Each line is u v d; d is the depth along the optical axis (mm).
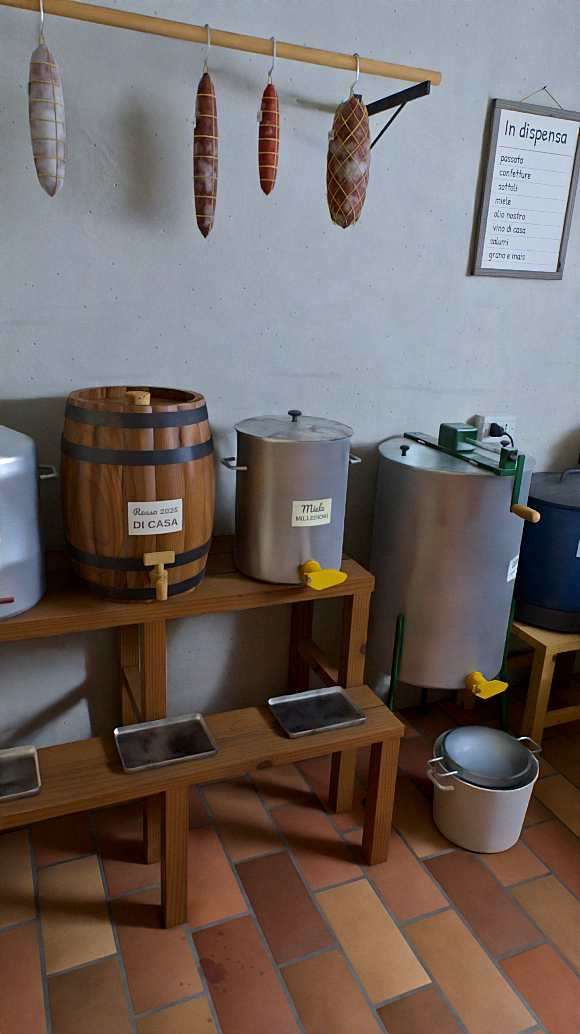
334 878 1764
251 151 1725
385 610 1940
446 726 2395
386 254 1941
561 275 2159
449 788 1829
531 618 2169
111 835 1861
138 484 1448
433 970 1544
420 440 2016
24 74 1503
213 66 1637
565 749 2310
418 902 1710
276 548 1662
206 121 1368
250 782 2082
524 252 2093
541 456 2376
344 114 1464
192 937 1591
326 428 1662
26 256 1606
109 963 1522
